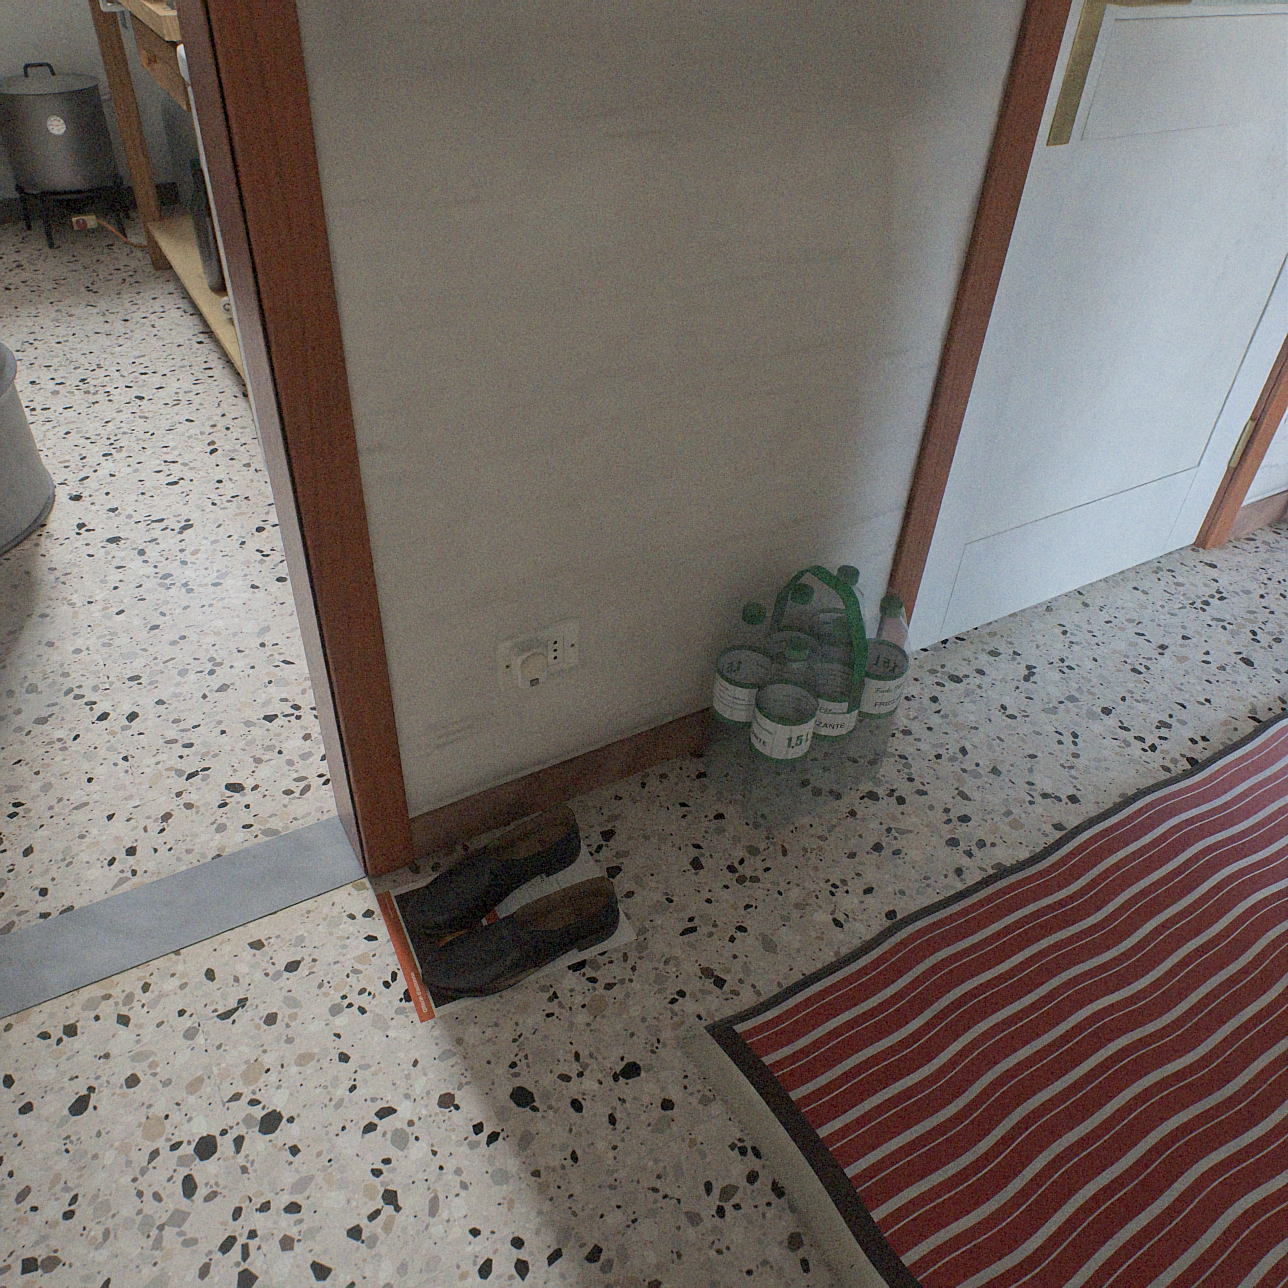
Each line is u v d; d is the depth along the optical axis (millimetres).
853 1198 1098
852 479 1476
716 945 1354
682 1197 1102
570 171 1001
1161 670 1847
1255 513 2202
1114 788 1609
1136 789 1609
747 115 1064
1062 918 1399
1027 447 1683
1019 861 1486
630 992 1295
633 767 1580
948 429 1501
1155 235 1543
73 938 1321
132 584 1931
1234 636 1937
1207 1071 1231
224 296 2691
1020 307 1470
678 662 1509
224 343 2455
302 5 811
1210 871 1476
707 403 1257
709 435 1289
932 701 1756
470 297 1023
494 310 1044
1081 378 1652
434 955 1288
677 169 1059
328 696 1232
